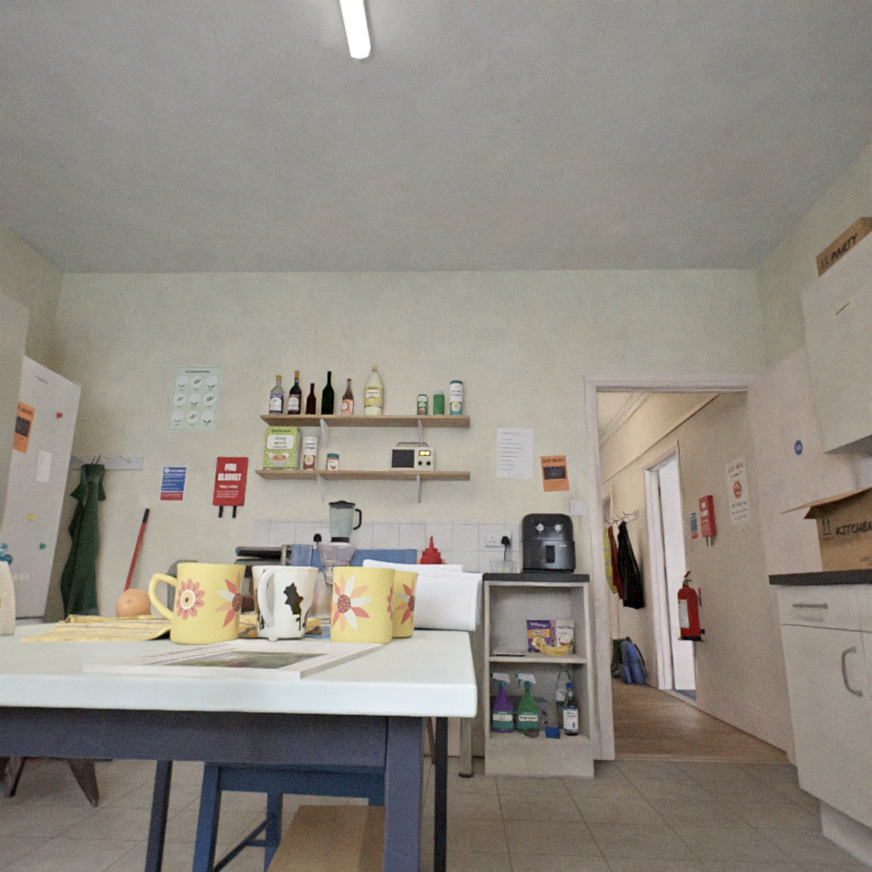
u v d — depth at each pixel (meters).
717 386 3.663
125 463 3.677
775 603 3.303
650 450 5.975
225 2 2.152
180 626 0.784
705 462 4.620
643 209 3.266
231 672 0.501
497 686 3.287
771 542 3.349
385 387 3.747
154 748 0.534
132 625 0.951
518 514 3.526
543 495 3.547
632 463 6.606
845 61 2.348
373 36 2.275
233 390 3.783
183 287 3.970
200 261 3.856
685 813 2.412
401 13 2.183
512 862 1.946
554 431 3.636
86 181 3.114
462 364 3.763
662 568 5.911
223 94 2.553
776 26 2.209
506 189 3.123
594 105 2.579
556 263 3.812
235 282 3.963
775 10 2.149
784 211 3.264
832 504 2.270
